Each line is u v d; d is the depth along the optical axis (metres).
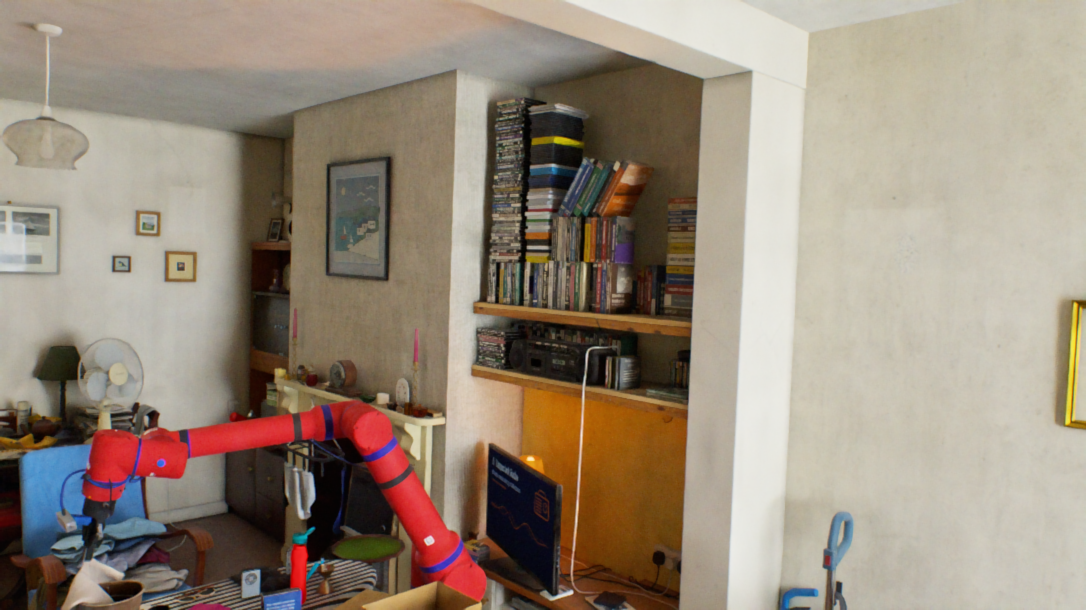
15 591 3.981
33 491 3.628
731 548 2.624
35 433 4.368
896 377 2.568
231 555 4.801
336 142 4.267
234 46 3.247
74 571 3.257
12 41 3.288
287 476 4.257
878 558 2.613
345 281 4.204
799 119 2.769
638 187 3.108
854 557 2.673
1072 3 2.208
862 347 2.650
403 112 3.798
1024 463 2.301
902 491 2.556
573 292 3.191
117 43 3.263
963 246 2.419
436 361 3.612
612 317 3.007
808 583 2.795
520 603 3.284
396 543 3.654
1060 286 2.233
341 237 4.213
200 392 5.438
